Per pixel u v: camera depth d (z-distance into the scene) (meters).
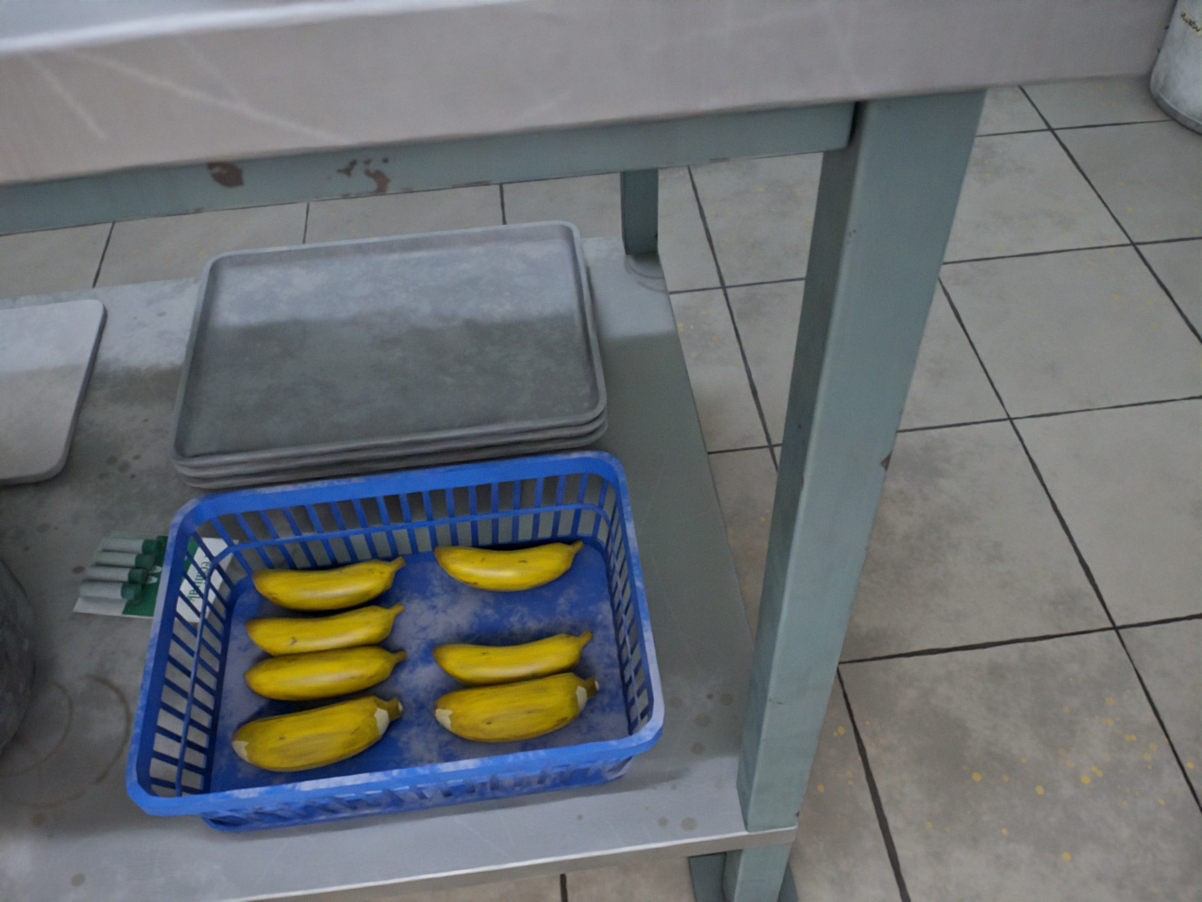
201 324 1.061
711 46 0.265
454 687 0.834
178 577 0.808
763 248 1.535
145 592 0.904
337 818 0.764
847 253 0.362
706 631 0.864
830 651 0.572
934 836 0.969
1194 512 1.201
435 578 0.903
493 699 0.779
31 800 0.784
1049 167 1.645
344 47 0.253
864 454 0.446
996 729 1.036
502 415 0.986
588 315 1.047
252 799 0.682
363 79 0.260
